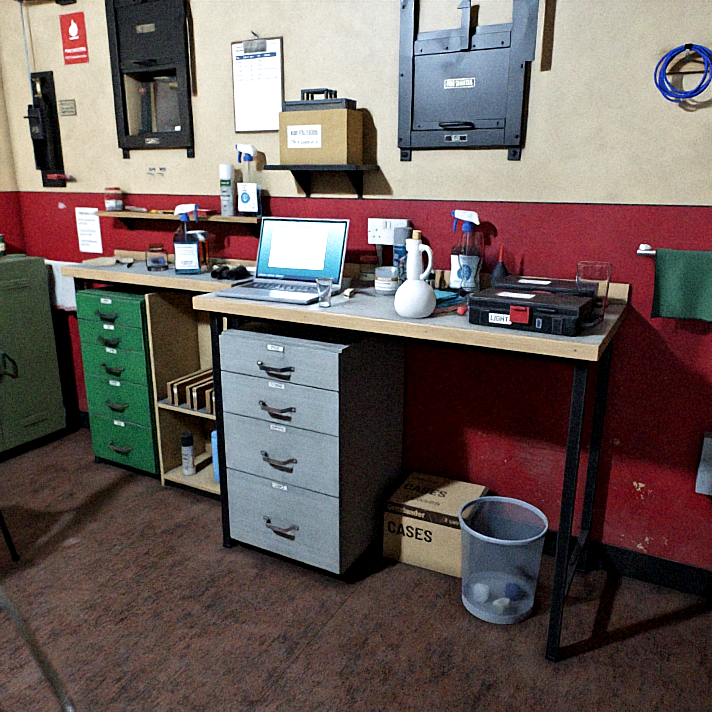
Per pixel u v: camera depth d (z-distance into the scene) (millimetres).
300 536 2023
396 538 2134
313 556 2017
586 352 1428
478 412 2191
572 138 1842
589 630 1826
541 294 1619
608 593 1989
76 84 2732
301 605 1928
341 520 1947
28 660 1706
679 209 1754
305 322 1780
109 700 1577
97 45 2623
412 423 2328
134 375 2565
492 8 1862
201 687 1618
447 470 2304
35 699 1579
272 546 2094
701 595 1971
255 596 1969
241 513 2128
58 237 3023
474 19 1893
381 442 2129
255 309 1854
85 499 2555
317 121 2065
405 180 2118
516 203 1962
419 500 2111
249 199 2334
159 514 2444
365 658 1717
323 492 1934
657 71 1702
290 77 2232
